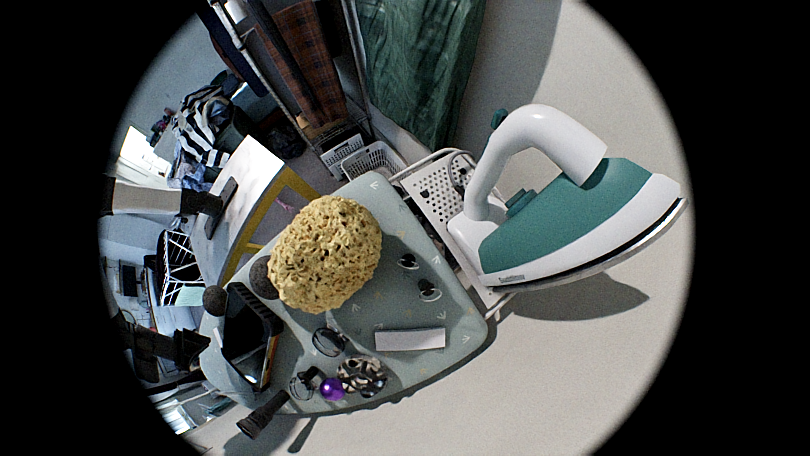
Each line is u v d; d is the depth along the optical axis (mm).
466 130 405
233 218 298
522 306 249
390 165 1220
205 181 727
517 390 100
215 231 295
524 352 150
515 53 128
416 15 126
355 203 172
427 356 203
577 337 95
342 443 105
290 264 129
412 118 468
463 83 229
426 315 217
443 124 344
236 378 182
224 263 277
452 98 278
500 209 232
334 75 480
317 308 153
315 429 143
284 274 131
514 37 99
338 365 203
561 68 82
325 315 221
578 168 58
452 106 297
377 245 185
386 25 210
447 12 100
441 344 199
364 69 579
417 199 274
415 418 138
